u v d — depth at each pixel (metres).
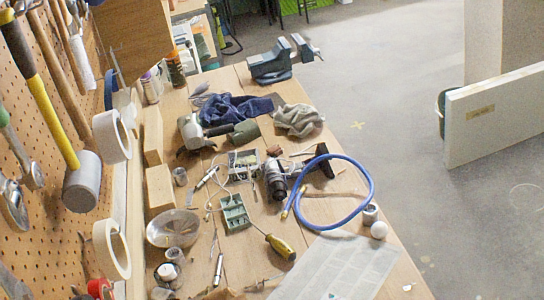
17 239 0.535
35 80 0.627
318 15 4.958
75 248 0.730
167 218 1.316
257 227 1.218
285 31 4.753
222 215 1.316
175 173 1.475
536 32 2.339
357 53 4.019
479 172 2.447
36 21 0.739
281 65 1.935
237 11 5.365
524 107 2.447
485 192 2.304
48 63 0.780
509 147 2.550
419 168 2.609
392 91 3.381
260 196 1.354
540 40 2.368
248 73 2.049
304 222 1.209
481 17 2.460
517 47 2.357
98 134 0.981
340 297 0.990
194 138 1.529
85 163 0.718
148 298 1.095
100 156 1.071
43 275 0.574
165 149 1.668
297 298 1.014
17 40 0.594
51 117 0.656
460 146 2.470
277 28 4.864
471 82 2.766
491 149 2.535
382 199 2.470
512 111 2.440
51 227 0.658
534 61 2.425
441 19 4.286
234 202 1.350
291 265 1.107
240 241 1.214
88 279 0.739
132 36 1.456
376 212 1.141
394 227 2.274
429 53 3.757
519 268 1.829
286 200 1.316
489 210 2.188
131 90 1.908
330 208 1.250
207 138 1.567
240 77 2.032
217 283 1.084
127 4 1.409
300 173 1.352
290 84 1.890
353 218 1.197
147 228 1.265
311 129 1.537
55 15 0.862
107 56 1.469
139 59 1.493
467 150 2.496
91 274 0.763
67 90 0.819
